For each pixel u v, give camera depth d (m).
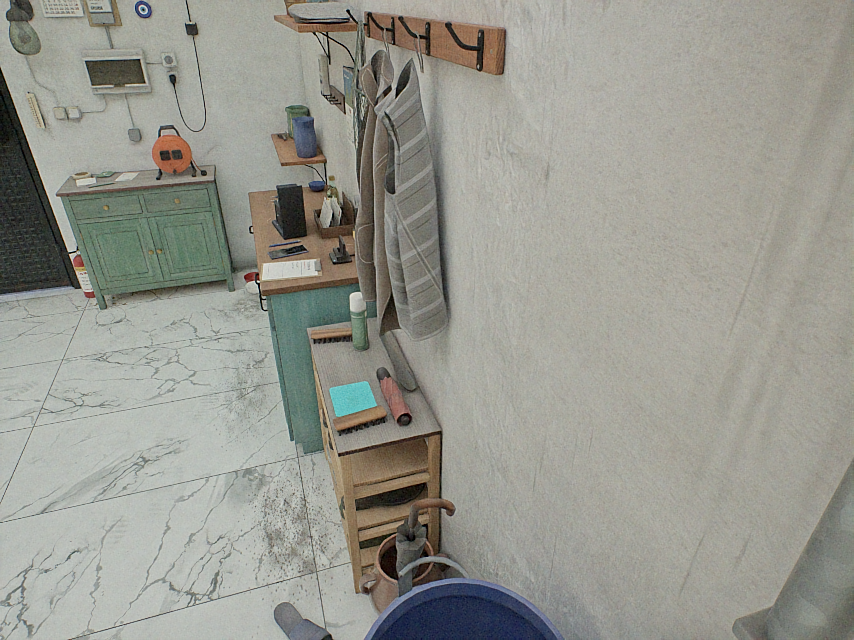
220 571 1.995
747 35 0.474
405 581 1.378
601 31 0.659
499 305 1.090
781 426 0.505
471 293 1.232
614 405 0.759
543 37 0.783
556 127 0.789
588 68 0.695
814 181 0.438
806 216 0.449
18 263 3.721
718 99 0.513
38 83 3.237
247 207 3.968
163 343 3.296
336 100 2.392
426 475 1.748
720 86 0.509
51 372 3.047
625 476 0.761
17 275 3.755
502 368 1.127
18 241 3.655
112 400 2.835
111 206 3.359
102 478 2.379
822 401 0.462
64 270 3.817
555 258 0.850
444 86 1.191
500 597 0.953
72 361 3.137
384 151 1.470
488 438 1.275
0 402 2.824
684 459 0.639
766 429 0.521
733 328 0.539
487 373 1.215
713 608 0.633
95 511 2.228
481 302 1.181
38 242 3.690
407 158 1.240
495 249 1.066
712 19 0.505
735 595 0.596
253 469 2.422
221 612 1.863
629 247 0.674
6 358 3.165
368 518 1.829
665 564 0.707
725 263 0.536
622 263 0.692
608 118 0.673
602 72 0.670
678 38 0.548
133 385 2.943
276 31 3.486
